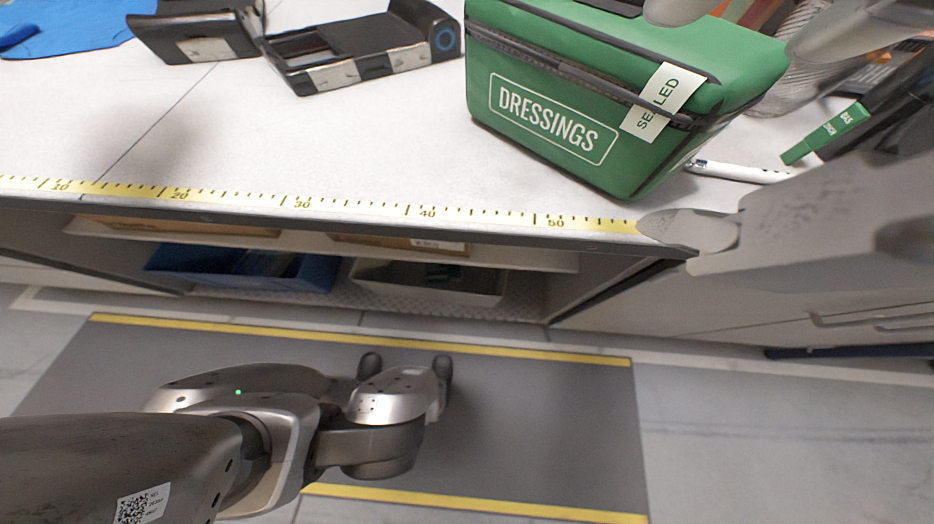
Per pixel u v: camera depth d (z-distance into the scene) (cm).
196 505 14.1
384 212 23.6
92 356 100.0
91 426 14.3
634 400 95.6
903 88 21.4
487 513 81.3
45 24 36.9
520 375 98.8
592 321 75.8
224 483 18.5
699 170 25.4
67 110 29.3
